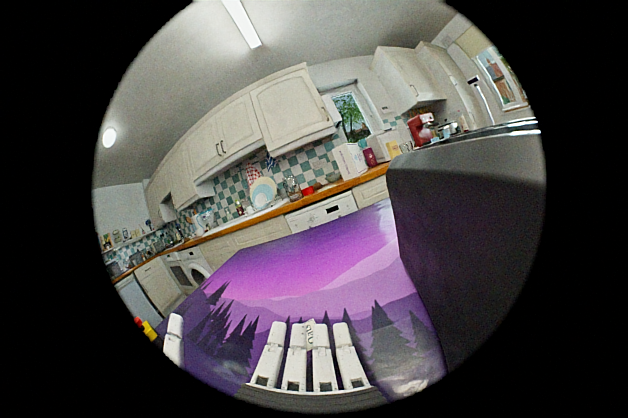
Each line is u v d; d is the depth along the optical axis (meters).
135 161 0.737
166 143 1.132
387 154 1.067
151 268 0.716
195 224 1.269
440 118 1.200
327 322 0.132
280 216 0.860
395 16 0.443
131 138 0.441
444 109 1.057
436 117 1.261
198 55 0.446
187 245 0.897
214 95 1.066
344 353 0.055
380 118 1.357
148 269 0.638
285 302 0.194
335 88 1.441
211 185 1.440
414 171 0.085
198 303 0.190
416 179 0.085
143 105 0.351
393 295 0.137
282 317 0.157
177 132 1.150
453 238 0.050
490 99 0.468
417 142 1.031
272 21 0.485
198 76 0.670
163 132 0.924
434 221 0.071
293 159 1.410
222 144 1.095
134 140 0.513
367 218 0.442
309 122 1.068
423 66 0.879
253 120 1.071
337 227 0.473
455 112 0.913
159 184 1.157
